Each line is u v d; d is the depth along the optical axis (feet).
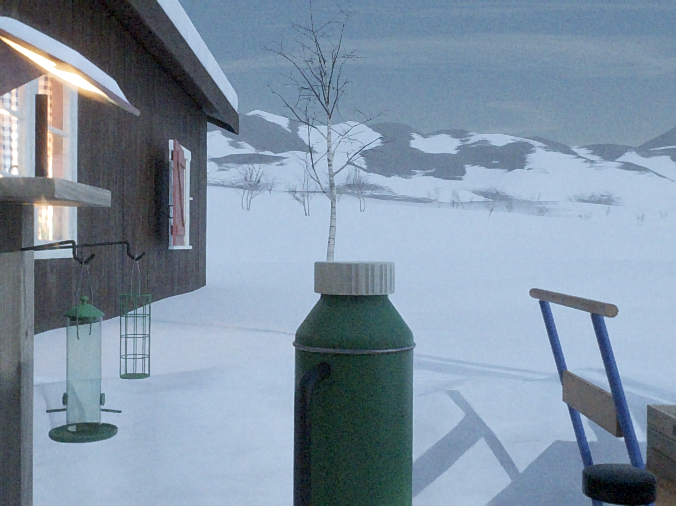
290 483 7.092
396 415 1.706
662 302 24.565
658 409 6.380
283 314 17.228
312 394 1.707
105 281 15.361
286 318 16.172
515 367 9.461
